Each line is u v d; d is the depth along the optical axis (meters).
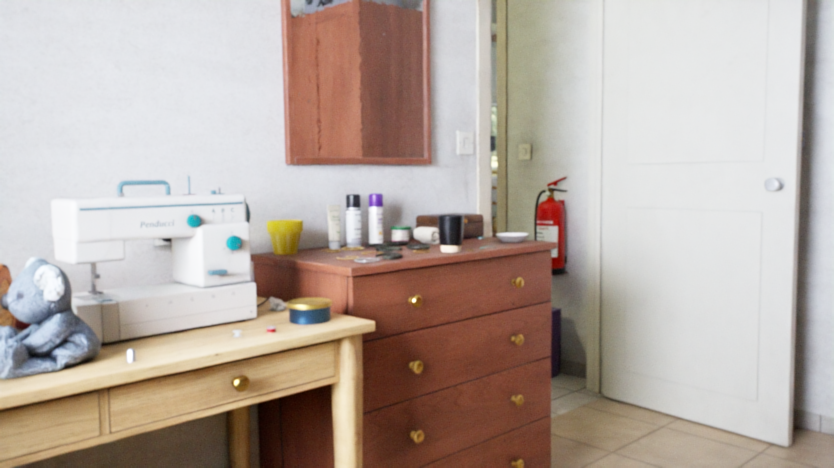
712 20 2.959
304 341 1.531
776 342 2.846
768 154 2.824
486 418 2.182
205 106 1.996
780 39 2.764
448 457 2.074
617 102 3.331
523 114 4.009
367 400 1.850
